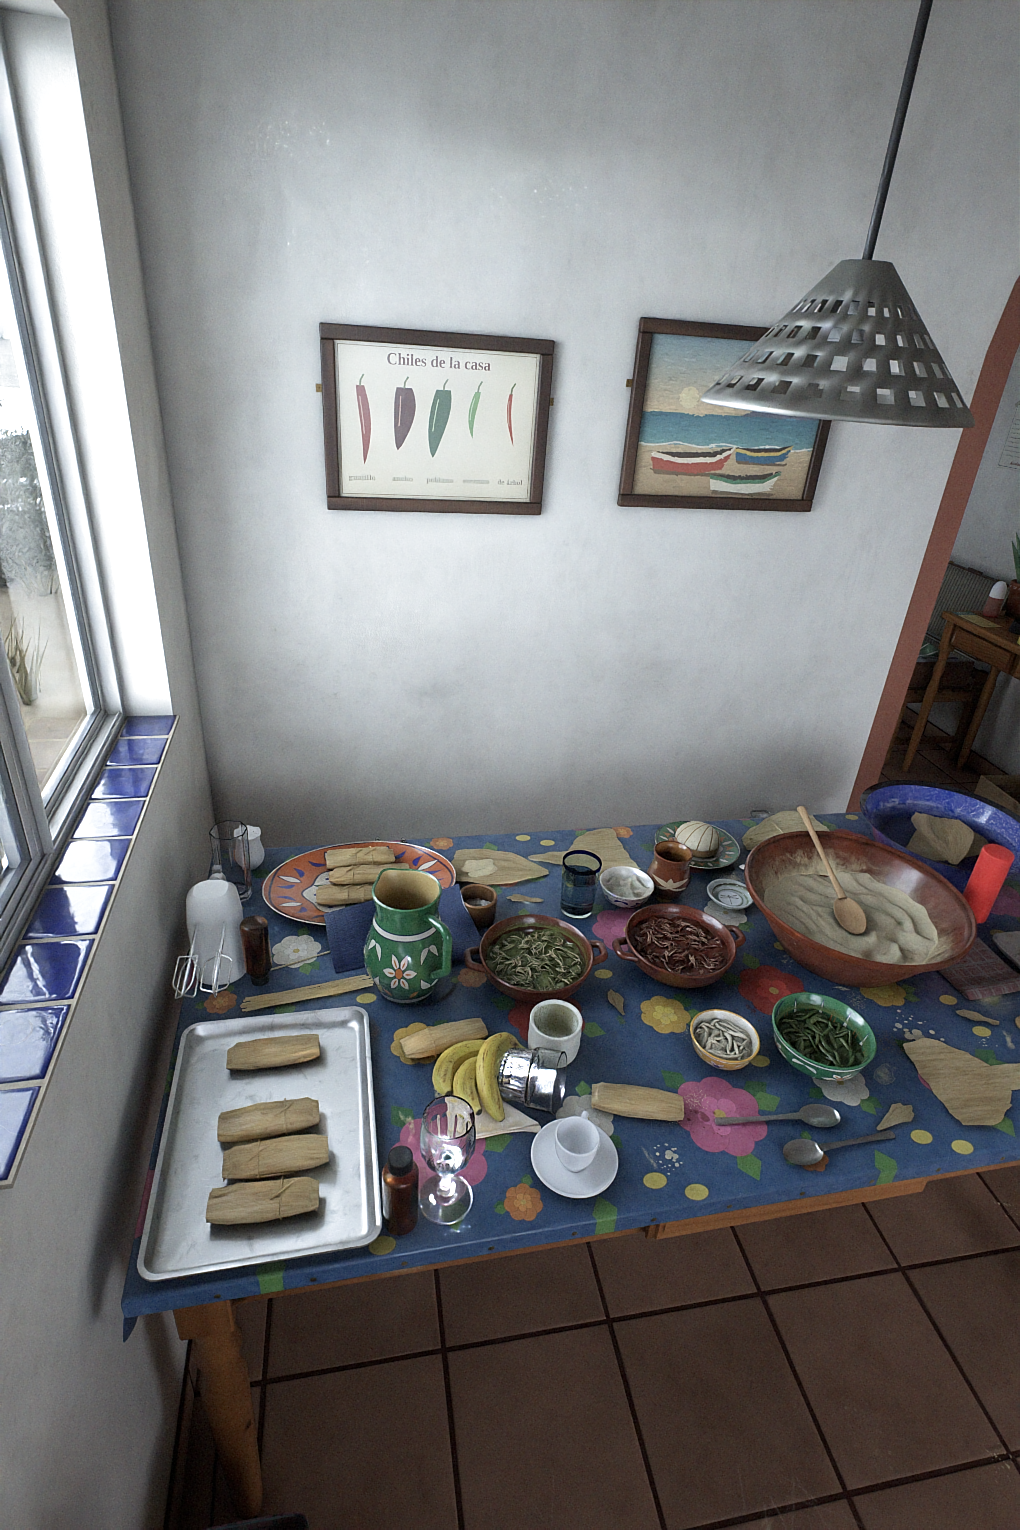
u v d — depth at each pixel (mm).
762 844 1615
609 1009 1366
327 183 1473
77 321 1248
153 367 1532
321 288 1548
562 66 1464
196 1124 1119
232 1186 1015
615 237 1612
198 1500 1349
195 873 1748
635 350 1720
